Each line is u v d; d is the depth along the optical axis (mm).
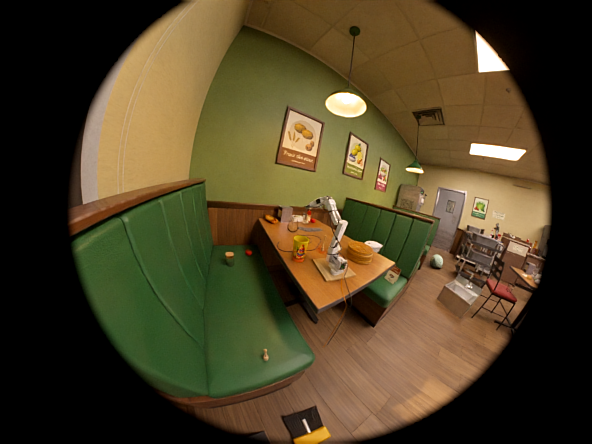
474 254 1297
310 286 482
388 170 2389
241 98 864
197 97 565
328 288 484
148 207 208
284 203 1364
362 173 1927
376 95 1529
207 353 247
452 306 843
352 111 864
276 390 309
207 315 413
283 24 592
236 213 1116
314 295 435
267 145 1118
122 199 117
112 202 91
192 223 556
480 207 2071
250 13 412
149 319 106
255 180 1146
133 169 218
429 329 698
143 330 76
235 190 1069
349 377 428
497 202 1605
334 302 415
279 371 273
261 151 1105
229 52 625
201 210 754
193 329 257
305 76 1079
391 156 2364
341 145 1582
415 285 1444
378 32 533
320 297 429
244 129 969
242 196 1116
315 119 1275
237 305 534
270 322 493
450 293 944
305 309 1027
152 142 293
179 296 267
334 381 406
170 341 128
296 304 1070
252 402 217
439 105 1121
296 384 377
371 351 614
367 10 340
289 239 895
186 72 311
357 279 563
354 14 412
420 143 2482
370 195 2207
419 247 956
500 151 933
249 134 1005
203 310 415
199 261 563
